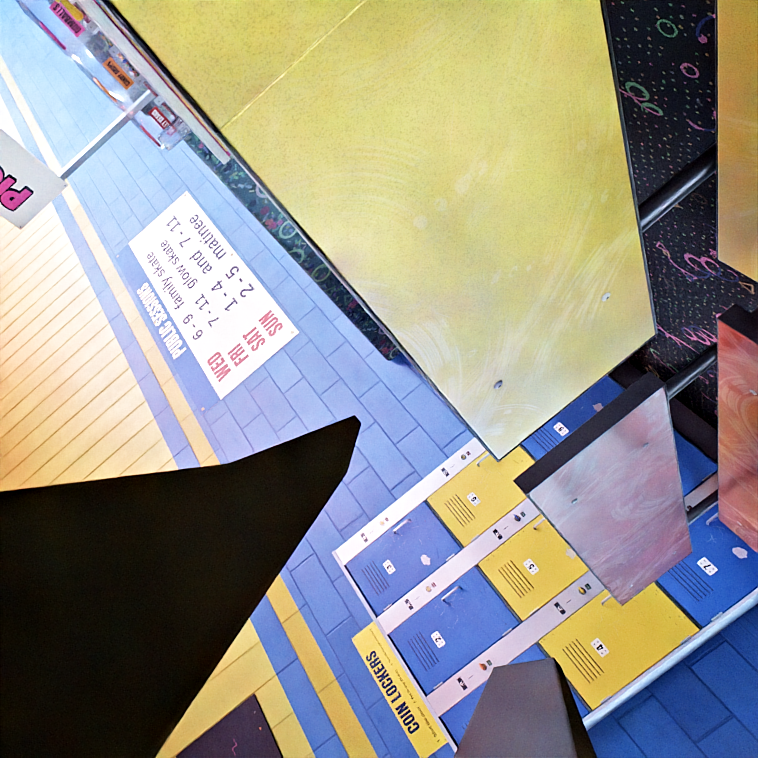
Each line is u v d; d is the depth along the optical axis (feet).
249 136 1.368
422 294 1.974
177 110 6.343
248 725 12.332
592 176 1.993
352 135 1.487
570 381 2.835
